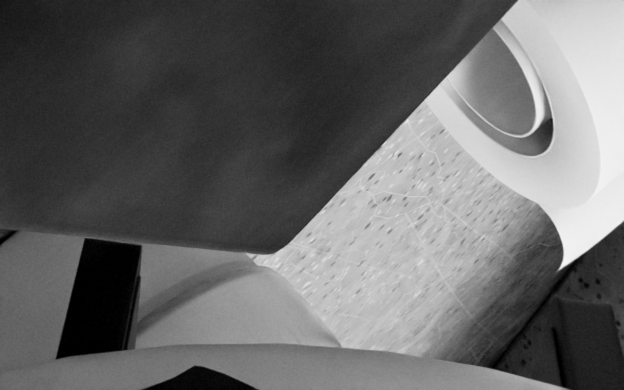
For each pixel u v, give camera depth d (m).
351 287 0.414
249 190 0.183
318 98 0.177
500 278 0.543
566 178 0.251
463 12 0.189
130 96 0.144
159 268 0.244
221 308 0.241
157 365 0.078
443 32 0.189
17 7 0.119
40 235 0.246
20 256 0.245
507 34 0.241
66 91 0.134
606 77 0.231
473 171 0.413
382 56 0.181
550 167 0.253
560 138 0.244
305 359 0.079
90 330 0.101
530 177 0.262
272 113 0.171
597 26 0.229
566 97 0.235
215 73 0.153
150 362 0.079
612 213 0.273
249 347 0.081
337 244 0.376
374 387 0.076
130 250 0.109
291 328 0.245
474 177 0.418
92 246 0.109
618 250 0.602
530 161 0.258
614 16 0.230
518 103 0.264
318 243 0.365
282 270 0.361
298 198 0.198
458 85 0.266
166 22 0.138
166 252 0.247
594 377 0.104
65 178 0.147
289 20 0.156
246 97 0.162
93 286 0.105
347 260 0.392
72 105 0.137
